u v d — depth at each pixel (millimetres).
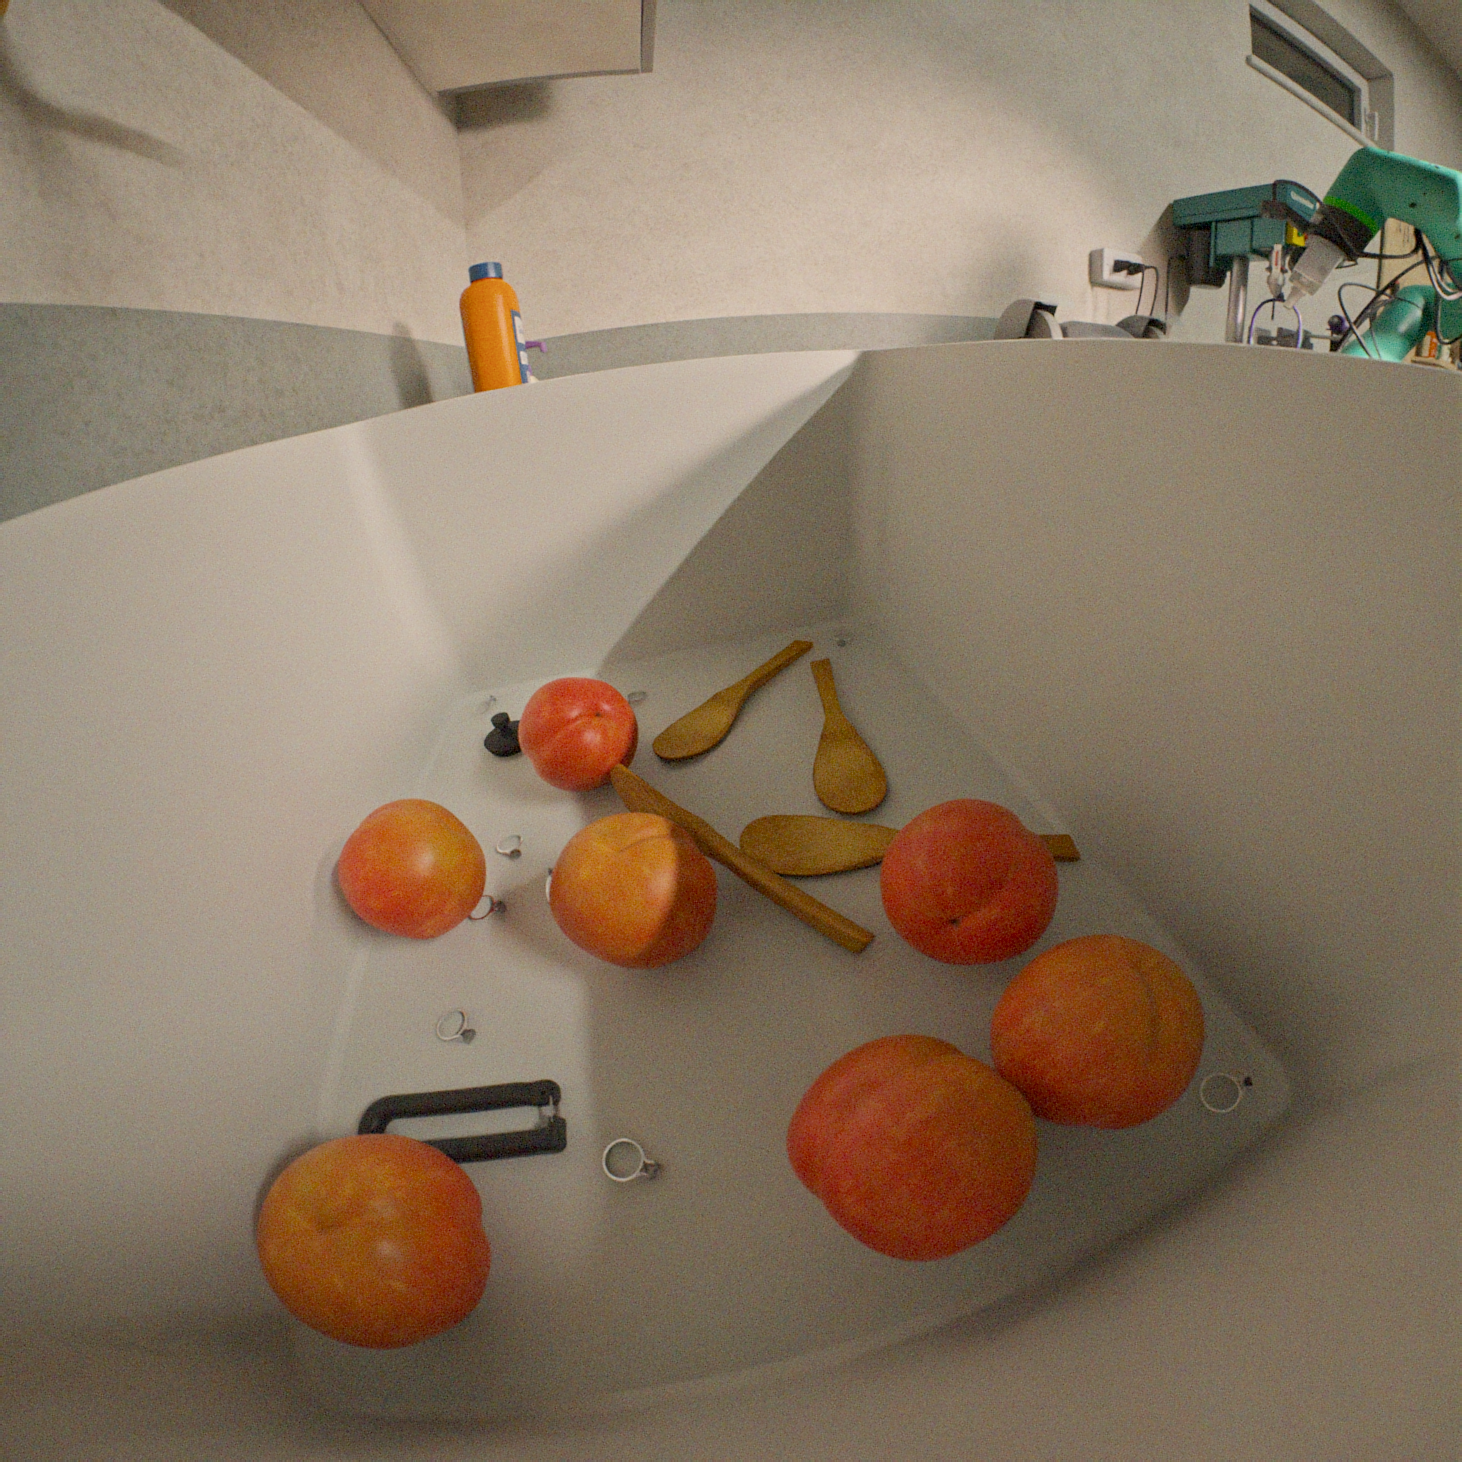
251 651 206
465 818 326
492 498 405
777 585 537
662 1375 80
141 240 110
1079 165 902
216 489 187
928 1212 101
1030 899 209
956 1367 68
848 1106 133
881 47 668
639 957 212
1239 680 197
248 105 145
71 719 92
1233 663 199
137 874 104
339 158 270
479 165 578
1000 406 317
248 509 214
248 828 174
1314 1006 160
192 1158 67
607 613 486
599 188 676
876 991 233
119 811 105
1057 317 1083
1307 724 169
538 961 237
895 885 225
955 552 403
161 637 144
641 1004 222
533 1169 143
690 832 293
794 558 531
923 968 243
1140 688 252
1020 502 319
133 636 128
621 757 338
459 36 316
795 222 820
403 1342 55
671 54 579
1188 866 230
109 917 85
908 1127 120
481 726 424
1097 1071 139
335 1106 141
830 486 513
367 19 225
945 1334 93
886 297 949
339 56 213
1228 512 190
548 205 660
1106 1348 54
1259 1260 60
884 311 963
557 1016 210
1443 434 108
